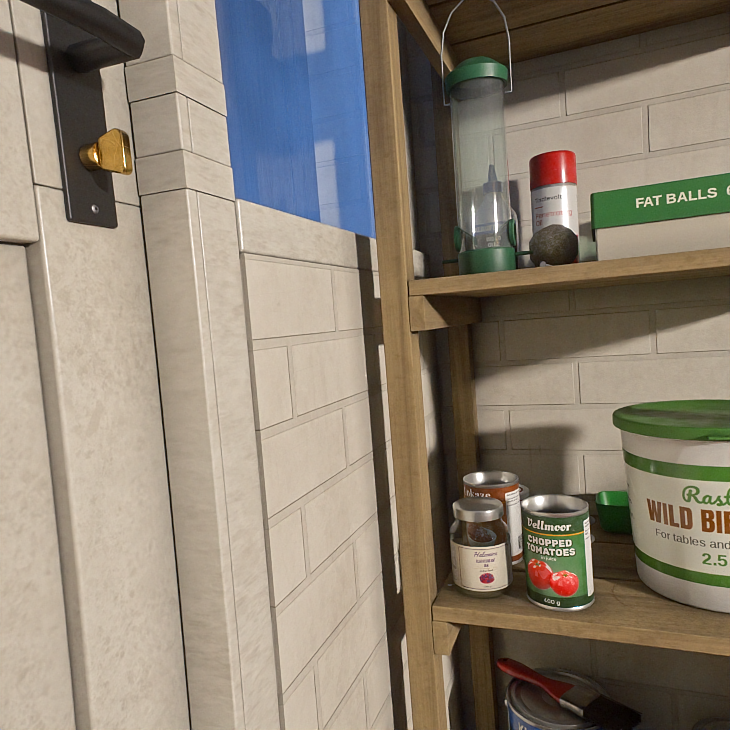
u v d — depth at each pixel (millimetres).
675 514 672
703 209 622
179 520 467
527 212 987
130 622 429
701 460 646
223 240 477
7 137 359
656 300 932
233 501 473
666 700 980
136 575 435
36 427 379
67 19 338
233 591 470
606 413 972
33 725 371
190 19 453
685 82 895
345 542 658
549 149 967
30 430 375
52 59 386
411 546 723
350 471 680
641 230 646
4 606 356
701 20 882
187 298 446
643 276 661
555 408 999
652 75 909
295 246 584
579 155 953
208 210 461
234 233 492
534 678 952
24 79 371
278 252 552
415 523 718
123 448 429
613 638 651
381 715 733
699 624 641
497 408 1032
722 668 948
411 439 711
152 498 453
